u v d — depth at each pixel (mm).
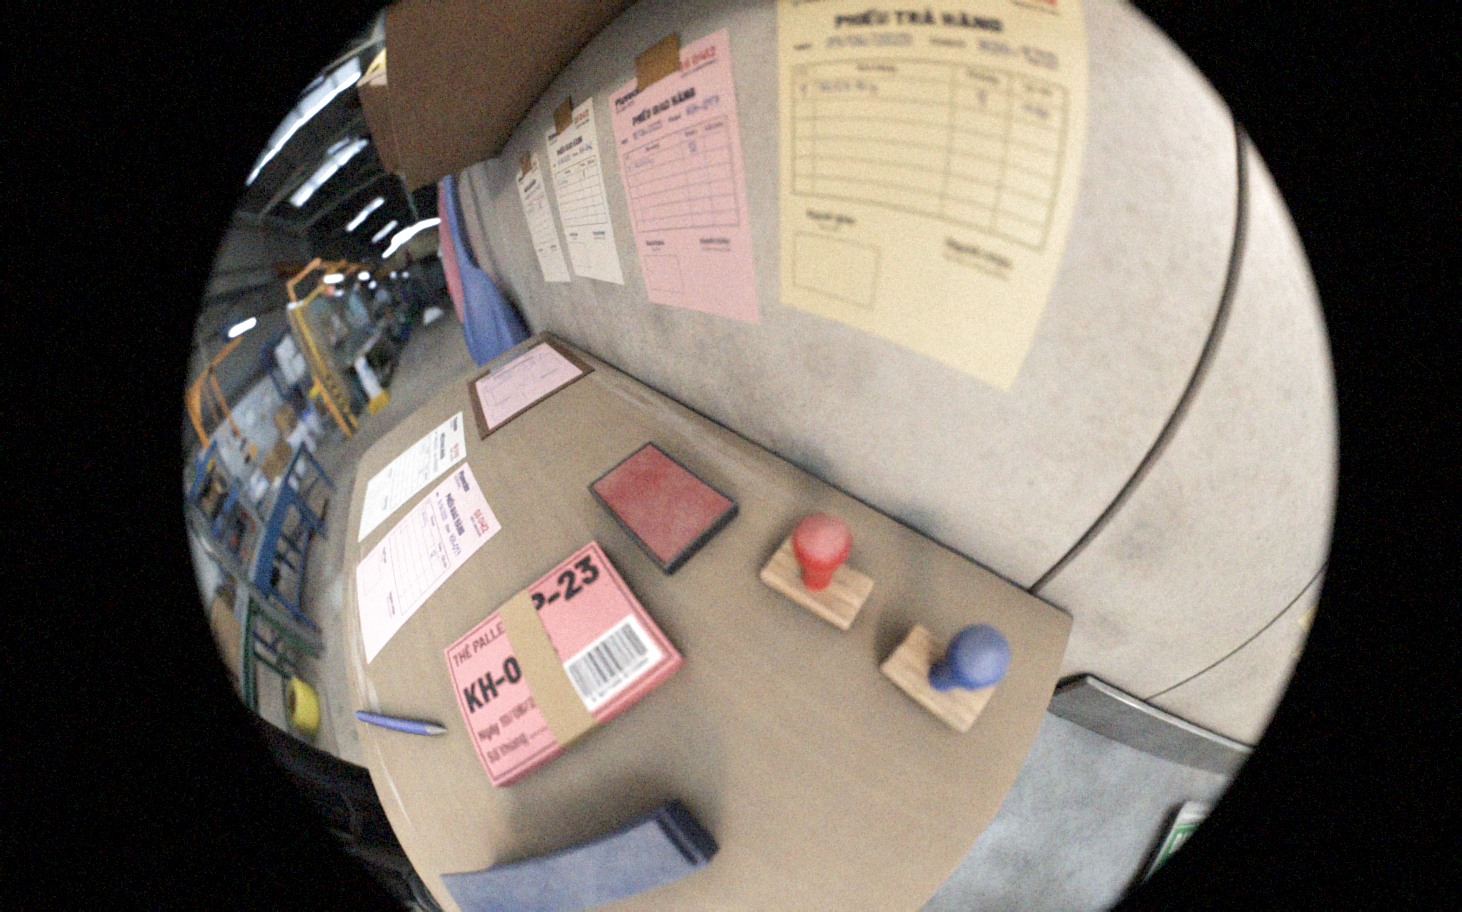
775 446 287
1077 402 108
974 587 183
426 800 65
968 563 196
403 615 170
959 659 105
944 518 201
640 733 137
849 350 183
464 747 109
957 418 159
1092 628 145
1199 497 69
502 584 204
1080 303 88
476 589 199
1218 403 51
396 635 156
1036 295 98
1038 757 167
